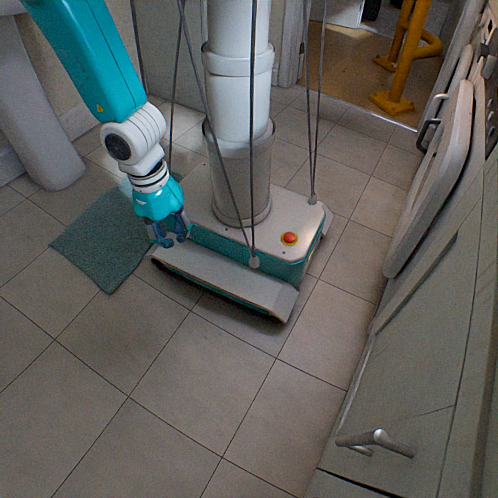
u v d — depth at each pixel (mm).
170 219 892
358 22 3026
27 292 833
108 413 678
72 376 715
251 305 907
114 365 760
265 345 891
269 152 756
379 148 1638
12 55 790
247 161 707
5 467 581
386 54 2637
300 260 846
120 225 1065
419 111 2000
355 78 2173
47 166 1046
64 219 1037
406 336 474
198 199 912
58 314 813
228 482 633
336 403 808
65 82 1185
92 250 975
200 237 899
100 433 646
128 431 662
